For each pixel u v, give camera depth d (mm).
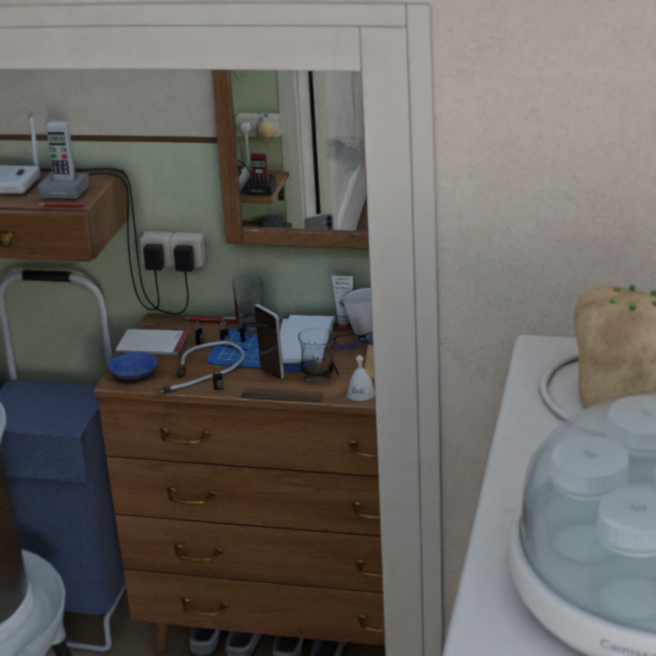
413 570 1655
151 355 3394
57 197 3336
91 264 3617
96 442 3555
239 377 3337
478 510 1160
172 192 3484
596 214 1425
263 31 1406
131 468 3411
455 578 1653
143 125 3421
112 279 3624
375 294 1509
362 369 3217
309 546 3408
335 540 3385
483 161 1424
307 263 3497
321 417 3243
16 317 3732
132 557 3531
